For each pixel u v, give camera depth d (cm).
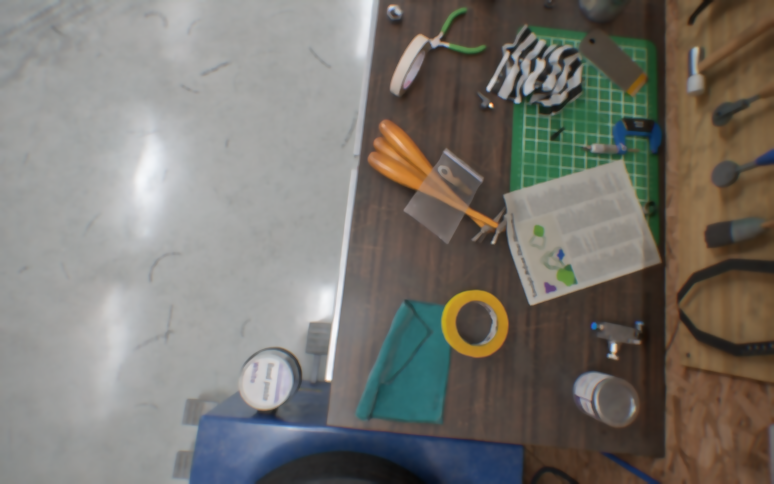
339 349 73.5
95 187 162.3
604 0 81.3
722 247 65.6
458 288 76.5
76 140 164.6
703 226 69.9
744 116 64.4
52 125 165.0
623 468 85.4
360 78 176.2
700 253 69.9
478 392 73.8
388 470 81.1
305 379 156.2
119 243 159.6
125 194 162.6
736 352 58.1
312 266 162.8
